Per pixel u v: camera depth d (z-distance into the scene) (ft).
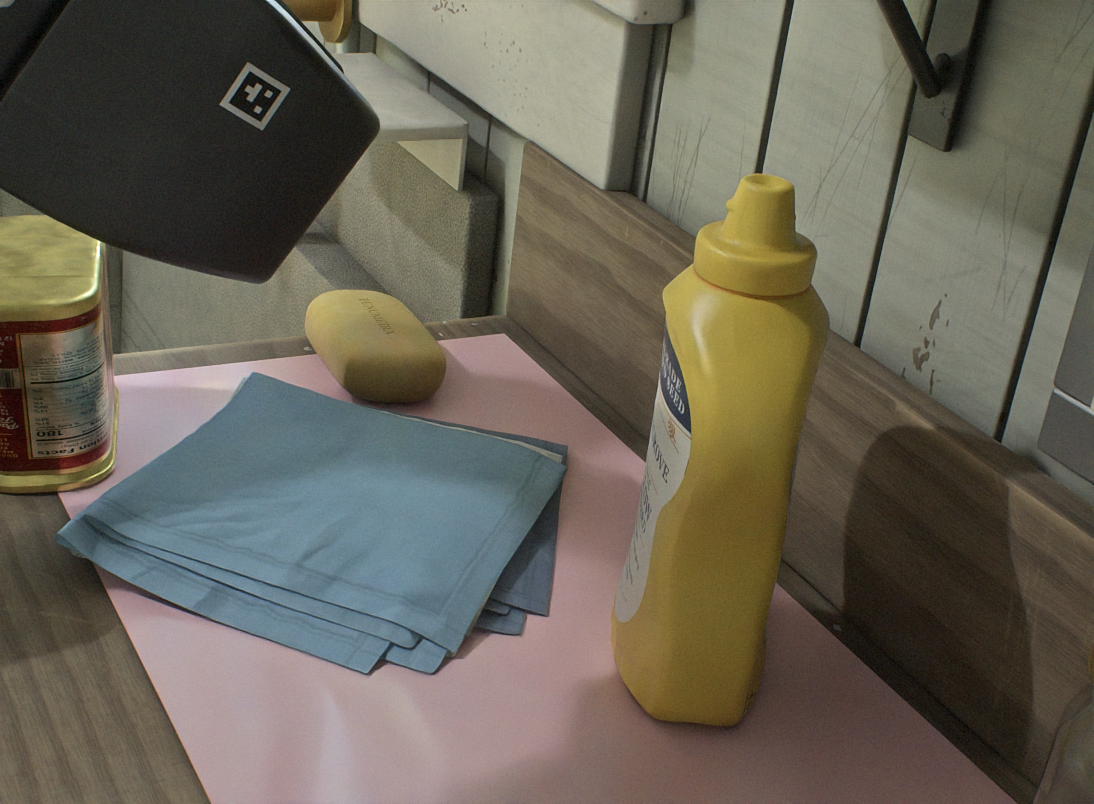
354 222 3.497
